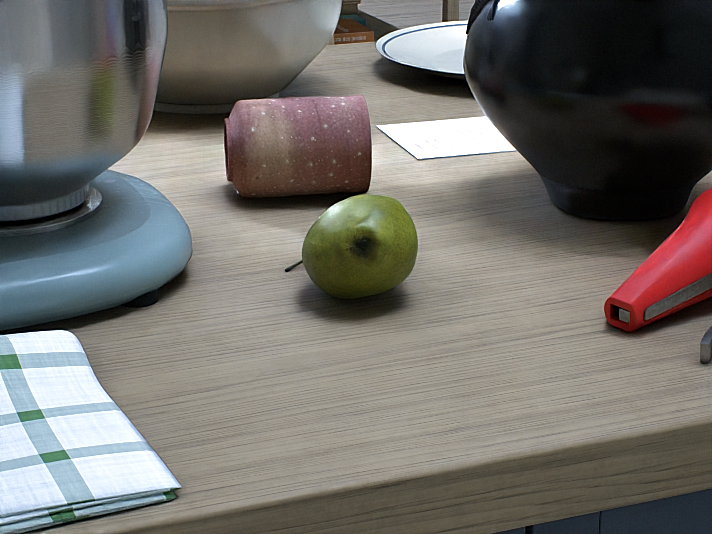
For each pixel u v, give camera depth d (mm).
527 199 1078
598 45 936
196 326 860
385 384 784
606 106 941
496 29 985
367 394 773
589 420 744
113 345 835
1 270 847
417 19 6495
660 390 776
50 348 791
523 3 969
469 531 714
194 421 745
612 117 944
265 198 1084
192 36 1231
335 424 741
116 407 752
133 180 1008
